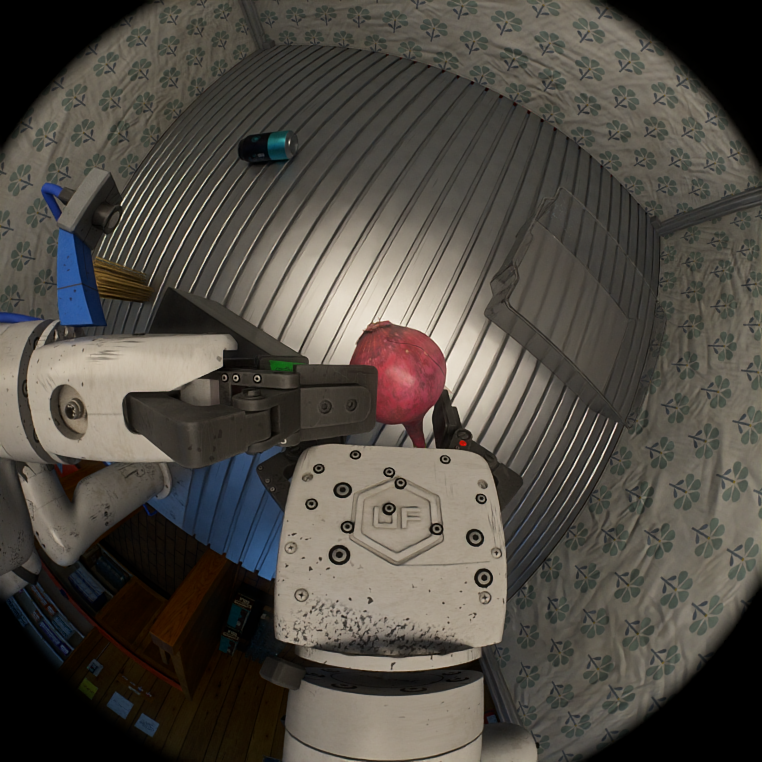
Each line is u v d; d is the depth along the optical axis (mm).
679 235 308
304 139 360
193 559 1381
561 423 416
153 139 320
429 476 116
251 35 237
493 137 366
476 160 371
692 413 246
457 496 107
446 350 412
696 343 263
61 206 189
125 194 348
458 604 68
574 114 284
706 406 214
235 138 353
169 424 51
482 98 354
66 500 162
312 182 371
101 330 377
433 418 202
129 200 352
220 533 419
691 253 272
